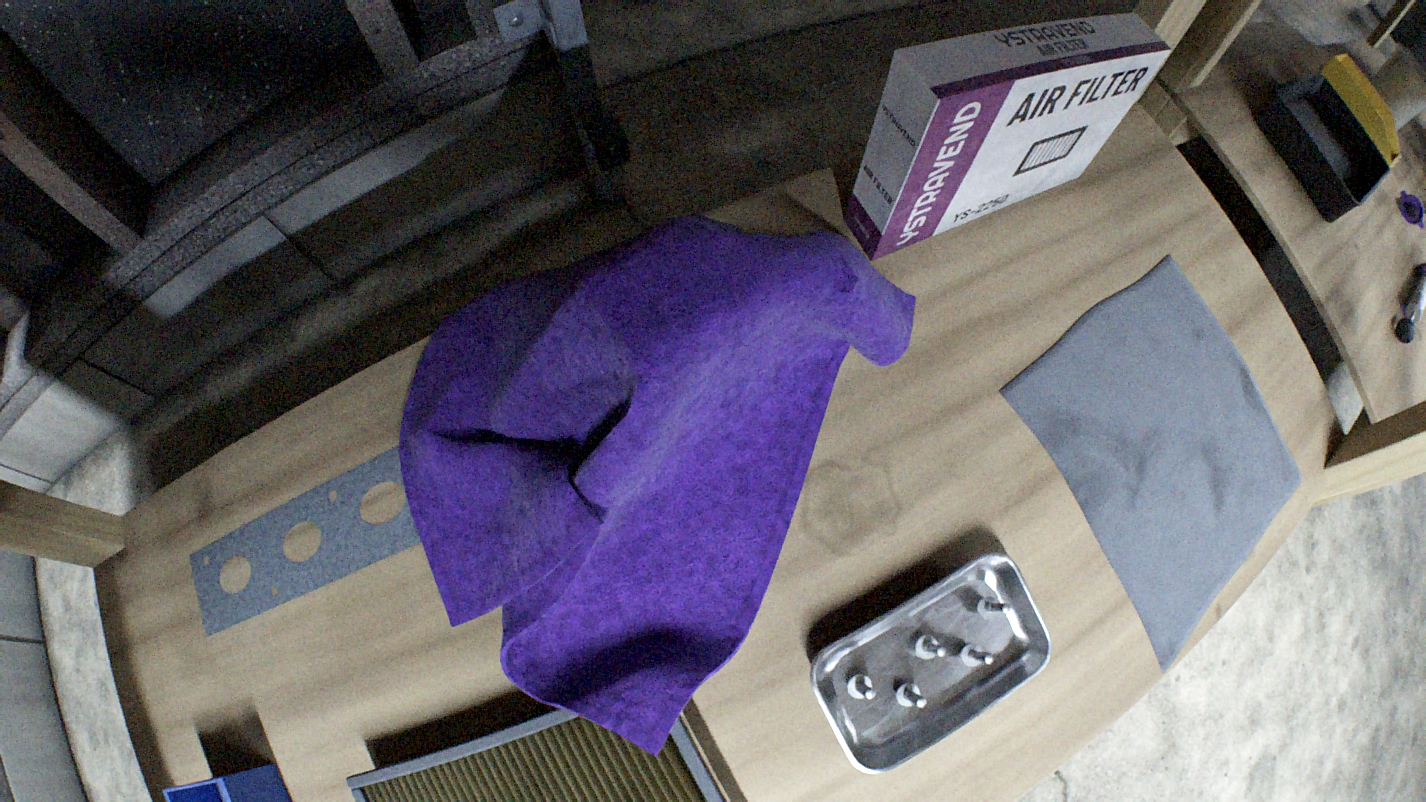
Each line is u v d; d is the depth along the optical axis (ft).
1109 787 1.684
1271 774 1.596
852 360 1.566
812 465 1.471
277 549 1.350
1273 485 1.437
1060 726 1.234
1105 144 1.885
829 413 1.517
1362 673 1.701
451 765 1.118
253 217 1.775
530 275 1.459
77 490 1.959
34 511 0.905
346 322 2.307
